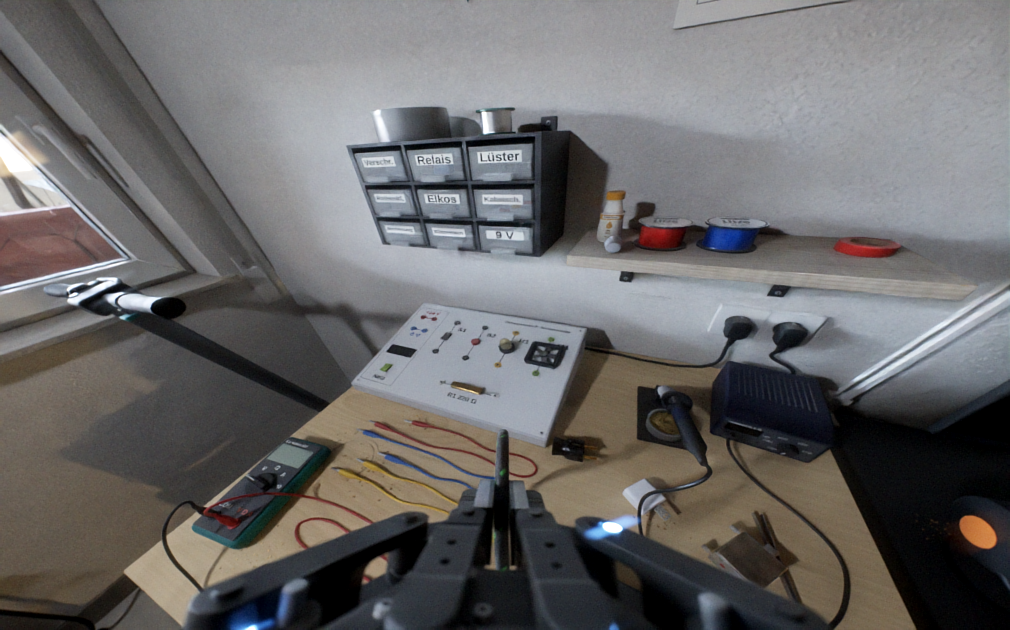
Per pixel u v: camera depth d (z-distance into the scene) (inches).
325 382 54.53
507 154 15.73
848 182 15.59
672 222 16.56
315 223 32.76
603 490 17.32
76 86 25.15
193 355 36.46
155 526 37.13
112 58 26.39
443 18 17.26
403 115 17.03
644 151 17.89
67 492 30.06
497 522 5.35
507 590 2.76
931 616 13.66
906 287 12.43
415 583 2.43
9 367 25.49
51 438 28.36
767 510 15.95
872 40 12.57
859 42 12.72
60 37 24.00
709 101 15.52
